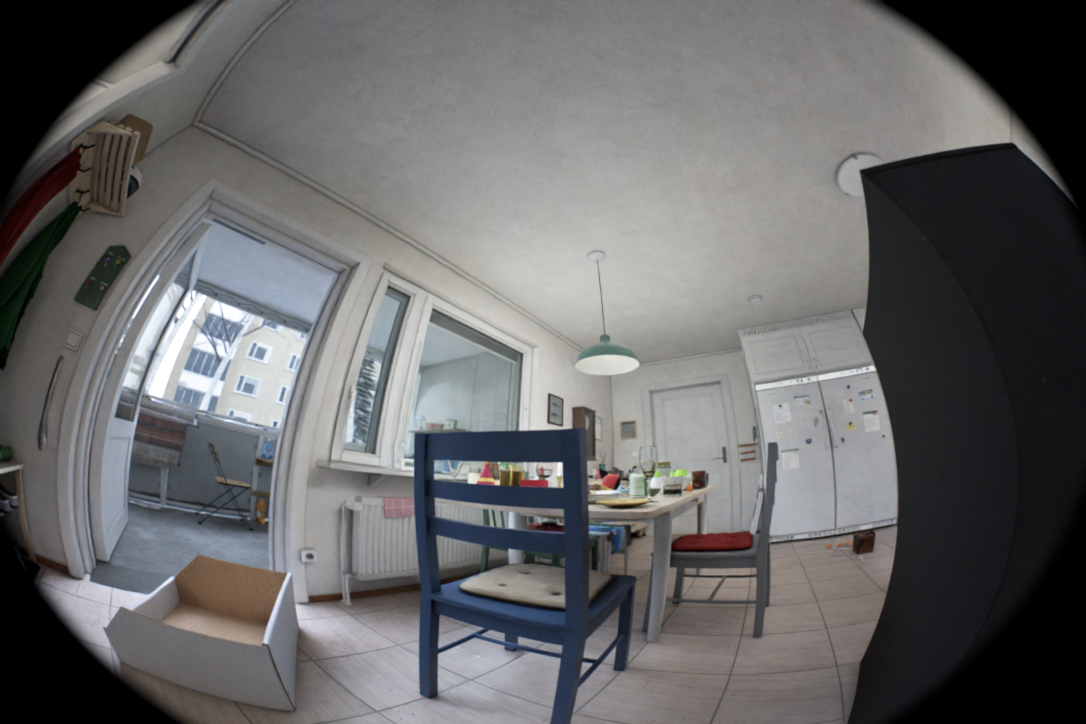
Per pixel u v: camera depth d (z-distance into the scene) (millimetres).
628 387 4146
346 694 344
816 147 982
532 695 486
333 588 1050
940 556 180
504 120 1126
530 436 647
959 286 160
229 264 1998
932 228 179
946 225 163
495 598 619
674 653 695
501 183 1539
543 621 497
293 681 308
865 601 629
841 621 561
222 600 561
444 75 842
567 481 583
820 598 839
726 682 429
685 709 335
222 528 1571
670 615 1062
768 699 271
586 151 1308
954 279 166
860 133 767
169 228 752
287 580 694
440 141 1233
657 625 847
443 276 2210
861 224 1414
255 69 508
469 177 1489
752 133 1028
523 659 725
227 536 1442
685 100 926
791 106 788
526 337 2907
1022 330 91
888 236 289
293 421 1276
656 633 829
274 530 1062
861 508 1758
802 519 2025
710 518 3032
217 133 797
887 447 1828
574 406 3342
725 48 575
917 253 227
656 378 3992
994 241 109
